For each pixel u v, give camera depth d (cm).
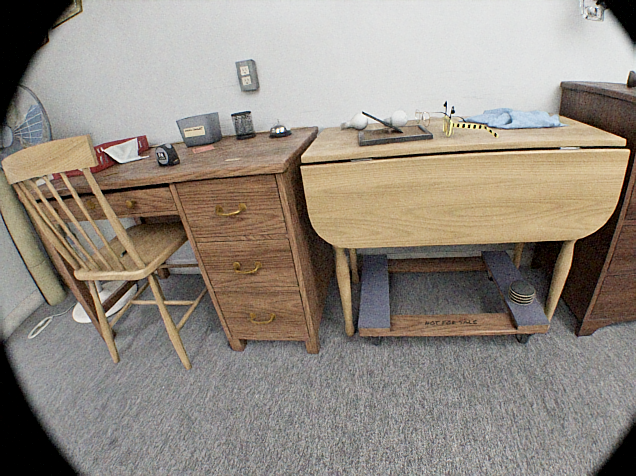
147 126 138.0
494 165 77.7
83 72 127.7
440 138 86.1
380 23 108.3
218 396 104.4
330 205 88.9
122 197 92.9
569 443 74.8
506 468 73.3
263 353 120.2
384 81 118.1
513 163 76.8
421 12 104.7
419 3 103.3
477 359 106.0
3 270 140.1
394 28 108.5
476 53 108.8
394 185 83.7
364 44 112.5
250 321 112.3
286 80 122.1
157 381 111.7
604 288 95.6
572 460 70.3
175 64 123.1
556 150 74.4
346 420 92.7
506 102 115.7
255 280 102.4
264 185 85.2
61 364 121.1
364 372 107.6
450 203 84.2
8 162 75.2
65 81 130.4
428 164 79.8
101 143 144.8
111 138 142.9
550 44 103.1
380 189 84.7
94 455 84.4
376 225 90.2
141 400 104.3
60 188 93.1
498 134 84.3
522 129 87.6
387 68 115.6
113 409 101.0
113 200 93.9
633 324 105.5
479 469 74.6
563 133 80.0
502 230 86.1
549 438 77.6
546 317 100.0
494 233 86.9
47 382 111.5
